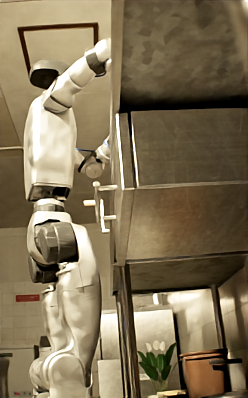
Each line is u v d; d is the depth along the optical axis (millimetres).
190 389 1339
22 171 5645
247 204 771
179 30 561
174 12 530
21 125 4643
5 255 7398
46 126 1174
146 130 687
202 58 618
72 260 1025
